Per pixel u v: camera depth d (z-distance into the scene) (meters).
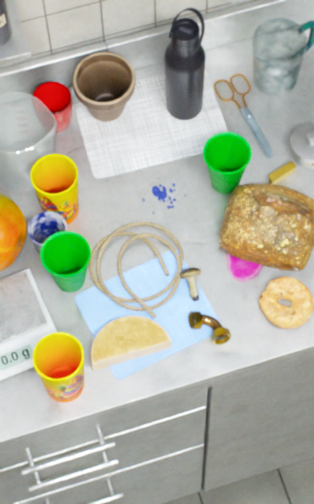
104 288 1.978
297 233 1.958
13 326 1.936
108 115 2.109
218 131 2.135
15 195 2.083
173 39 1.956
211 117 2.149
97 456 2.164
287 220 1.955
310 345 1.944
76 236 1.929
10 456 2.011
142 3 2.067
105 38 2.122
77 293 1.994
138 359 1.934
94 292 1.991
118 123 2.146
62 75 2.148
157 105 2.163
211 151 2.030
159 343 1.915
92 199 2.077
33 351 1.811
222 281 2.000
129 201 2.074
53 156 1.975
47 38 2.070
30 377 1.926
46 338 1.825
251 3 2.157
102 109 2.062
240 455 2.468
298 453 2.604
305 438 2.511
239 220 1.972
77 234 1.927
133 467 2.301
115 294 1.988
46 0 1.980
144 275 2.004
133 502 2.530
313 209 1.992
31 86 2.148
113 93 2.163
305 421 2.395
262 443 2.439
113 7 2.051
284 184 2.085
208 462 2.438
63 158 1.976
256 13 2.168
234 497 2.738
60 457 1.992
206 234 2.041
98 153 2.118
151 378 1.922
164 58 2.022
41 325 1.937
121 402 1.903
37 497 2.277
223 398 2.097
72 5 2.012
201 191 2.081
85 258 1.953
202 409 2.115
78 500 2.382
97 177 2.095
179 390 1.930
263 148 2.109
